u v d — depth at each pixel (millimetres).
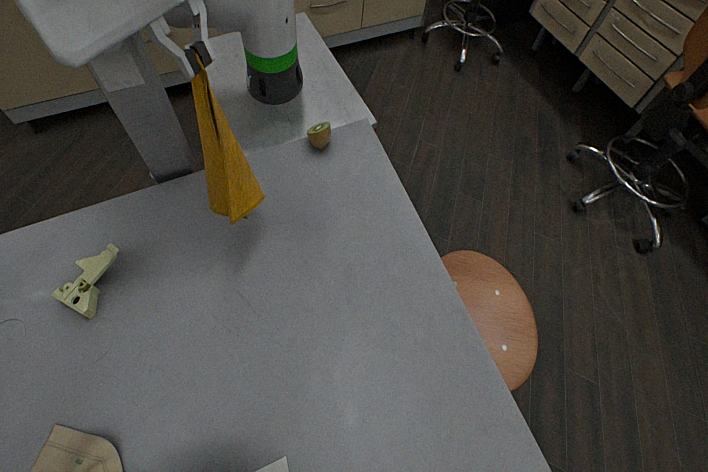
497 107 1994
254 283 487
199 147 1679
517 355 747
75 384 407
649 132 1290
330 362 440
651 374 1271
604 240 1565
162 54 1625
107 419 392
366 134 655
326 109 738
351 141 643
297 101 744
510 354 748
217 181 393
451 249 1484
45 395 399
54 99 1560
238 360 434
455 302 494
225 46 826
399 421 411
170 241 511
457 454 398
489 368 450
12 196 1466
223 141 343
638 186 1562
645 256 1537
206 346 439
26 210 1436
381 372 438
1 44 1330
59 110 1604
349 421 408
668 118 1219
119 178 1552
